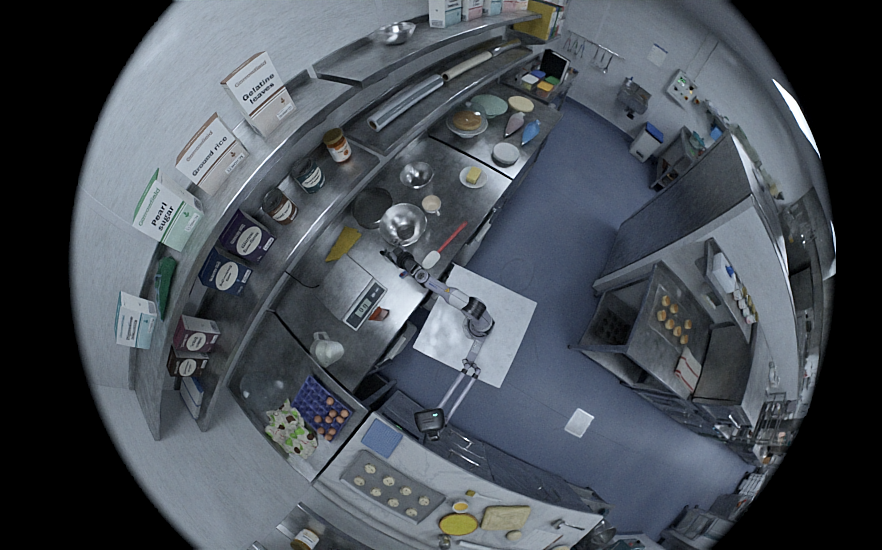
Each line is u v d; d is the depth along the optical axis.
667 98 1.701
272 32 0.312
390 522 0.760
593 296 2.074
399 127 0.892
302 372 1.032
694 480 1.088
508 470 1.203
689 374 0.972
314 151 0.825
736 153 0.531
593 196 2.418
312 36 0.440
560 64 1.559
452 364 1.054
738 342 0.706
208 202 0.408
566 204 2.369
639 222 1.738
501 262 2.167
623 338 1.710
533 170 2.494
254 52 0.320
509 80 1.752
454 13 0.630
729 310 0.662
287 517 0.388
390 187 1.354
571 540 0.650
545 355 1.919
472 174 1.319
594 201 2.397
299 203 0.783
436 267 1.212
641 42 1.309
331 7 0.386
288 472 0.737
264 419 0.918
